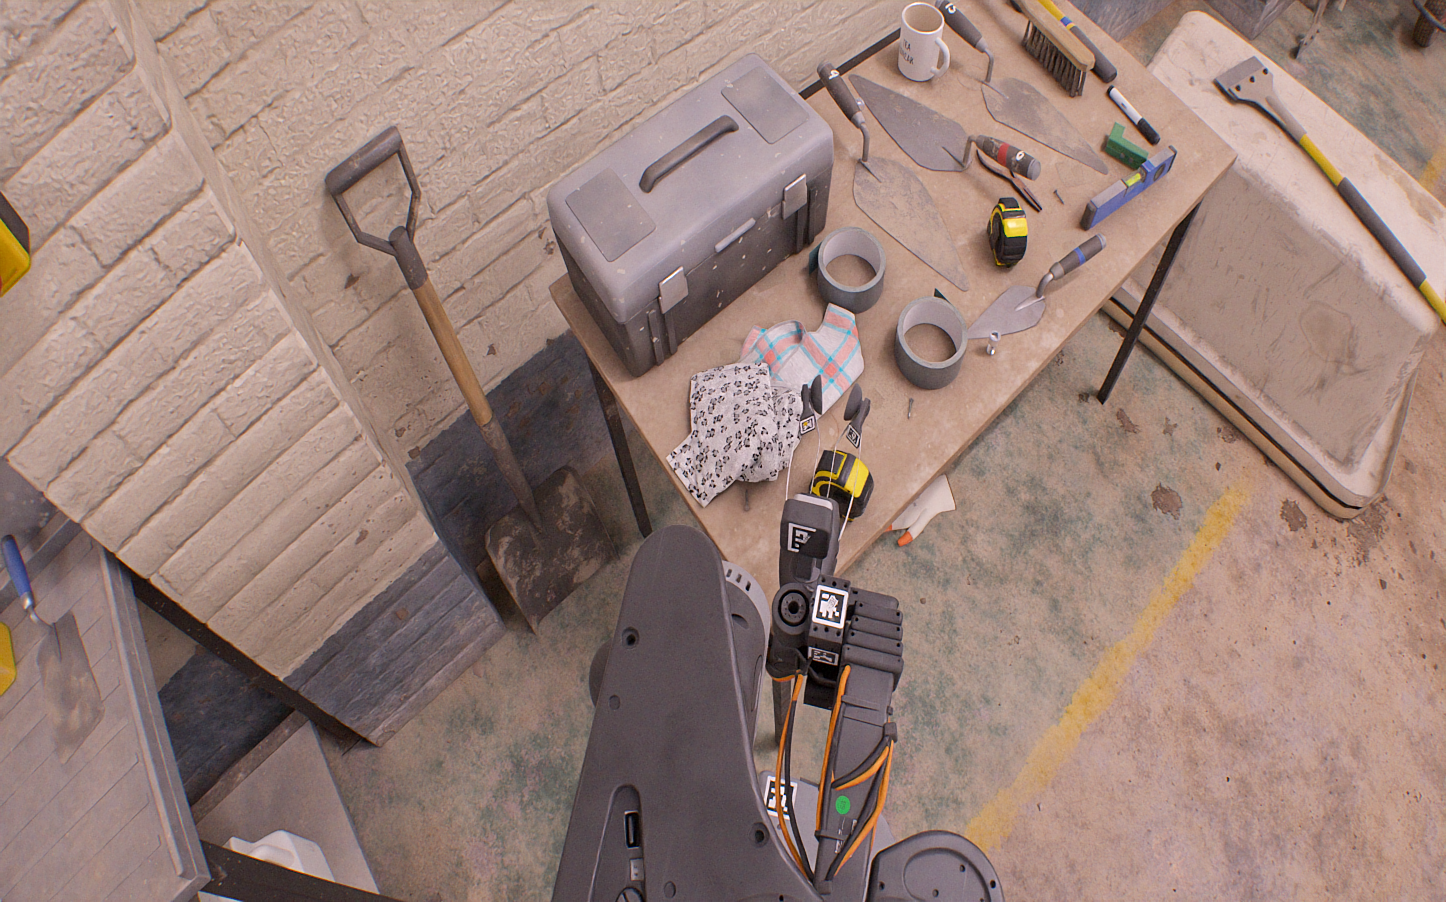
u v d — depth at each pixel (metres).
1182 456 2.001
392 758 1.665
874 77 1.456
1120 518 1.928
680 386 1.177
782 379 1.172
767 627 0.467
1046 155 1.384
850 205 1.323
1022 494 1.953
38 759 0.801
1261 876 1.568
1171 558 1.885
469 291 1.359
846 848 0.661
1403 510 1.938
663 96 1.417
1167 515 1.932
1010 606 1.837
